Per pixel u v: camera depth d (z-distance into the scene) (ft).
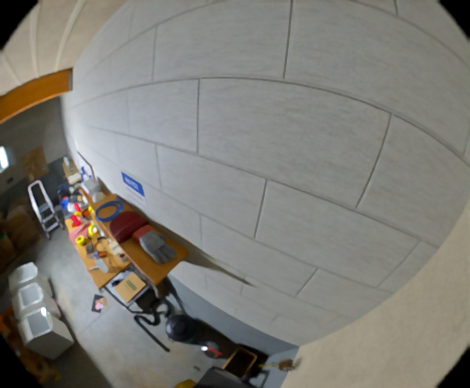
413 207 0.703
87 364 2.257
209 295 2.995
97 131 2.679
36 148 6.560
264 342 3.161
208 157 1.405
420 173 0.612
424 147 0.543
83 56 2.033
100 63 1.713
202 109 1.218
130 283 5.908
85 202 6.747
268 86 0.907
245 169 1.273
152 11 0.907
